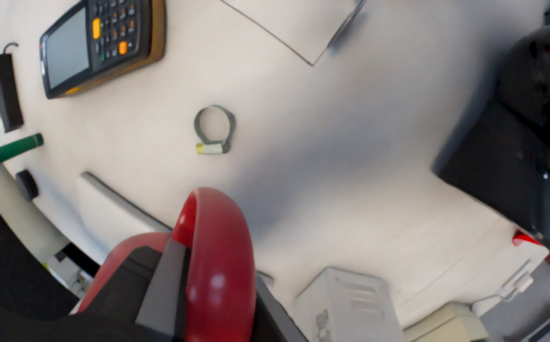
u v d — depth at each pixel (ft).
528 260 0.576
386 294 0.547
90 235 0.621
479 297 0.719
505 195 0.201
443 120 0.380
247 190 0.504
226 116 0.398
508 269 0.609
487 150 0.264
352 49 0.349
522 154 0.189
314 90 0.392
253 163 0.472
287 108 0.413
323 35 0.344
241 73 0.390
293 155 0.455
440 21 0.288
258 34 0.354
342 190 0.480
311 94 0.396
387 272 0.603
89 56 0.301
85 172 0.526
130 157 0.500
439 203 0.471
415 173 0.443
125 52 0.300
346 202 0.493
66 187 0.607
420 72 0.346
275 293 0.693
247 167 0.478
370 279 0.597
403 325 0.816
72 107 0.449
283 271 0.627
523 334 1.626
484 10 0.244
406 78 0.357
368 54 0.348
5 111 0.383
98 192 0.513
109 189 0.550
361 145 0.430
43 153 0.550
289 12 0.330
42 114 0.469
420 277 0.614
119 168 0.522
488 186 0.239
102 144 0.493
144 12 0.276
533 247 0.537
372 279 0.599
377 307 0.490
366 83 0.374
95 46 0.293
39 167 0.593
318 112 0.410
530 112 0.180
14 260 0.261
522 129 0.197
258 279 0.170
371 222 0.514
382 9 0.304
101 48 0.295
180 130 0.454
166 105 0.430
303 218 0.525
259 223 0.546
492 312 2.894
